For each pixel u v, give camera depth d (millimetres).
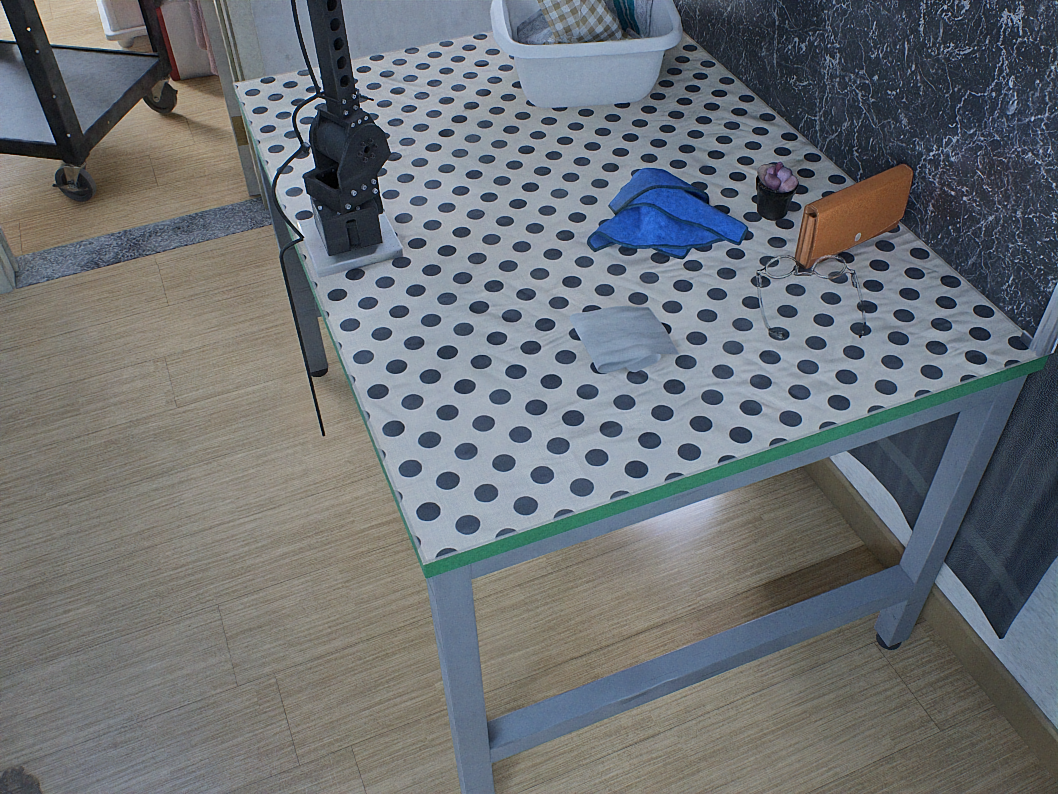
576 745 1761
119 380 2436
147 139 3217
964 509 1595
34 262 2768
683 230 1551
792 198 1623
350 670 1874
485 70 1945
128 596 1999
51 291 2683
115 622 1957
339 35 1338
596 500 1197
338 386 2404
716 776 1716
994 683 1778
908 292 1452
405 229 1586
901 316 1416
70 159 2845
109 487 2199
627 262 1515
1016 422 1527
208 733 1791
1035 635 1656
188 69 3466
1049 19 1203
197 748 1772
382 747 1766
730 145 1738
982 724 1770
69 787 1726
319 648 1908
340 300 1467
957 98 1383
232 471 2224
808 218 1450
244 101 1883
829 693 1819
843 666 1857
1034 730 1710
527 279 1492
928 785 1696
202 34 3205
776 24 1734
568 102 1821
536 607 1961
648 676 1606
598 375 1346
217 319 2587
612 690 1590
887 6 1461
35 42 2598
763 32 1778
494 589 1992
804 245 1475
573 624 1933
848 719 1783
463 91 1890
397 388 1337
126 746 1777
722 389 1322
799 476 2178
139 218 2910
